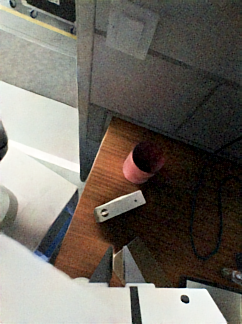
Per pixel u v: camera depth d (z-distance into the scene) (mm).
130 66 412
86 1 312
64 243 413
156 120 546
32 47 1782
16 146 1388
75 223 433
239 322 414
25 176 541
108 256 203
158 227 465
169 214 483
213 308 118
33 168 554
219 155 604
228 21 291
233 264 464
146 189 497
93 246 421
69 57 1820
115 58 405
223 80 378
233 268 460
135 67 410
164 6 297
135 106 520
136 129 565
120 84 466
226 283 444
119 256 419
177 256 446
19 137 1422
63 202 533
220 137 526
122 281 402
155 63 387
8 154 556
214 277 444
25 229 489
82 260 407
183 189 517
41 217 507
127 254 207
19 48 1748
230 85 383
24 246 474
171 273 430
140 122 579
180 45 341
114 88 484
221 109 440
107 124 640
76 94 1666
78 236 424
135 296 126
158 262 433
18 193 520
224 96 407
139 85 451
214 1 275
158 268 425
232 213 516
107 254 207
